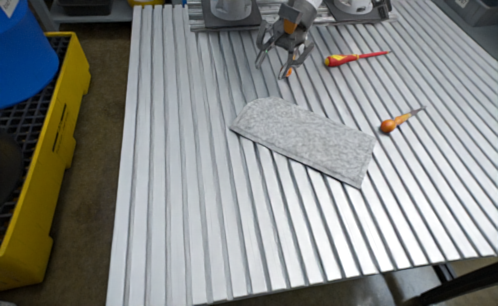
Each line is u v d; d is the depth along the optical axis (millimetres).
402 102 793
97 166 1599
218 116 727
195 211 574
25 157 1279
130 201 584
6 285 1196
